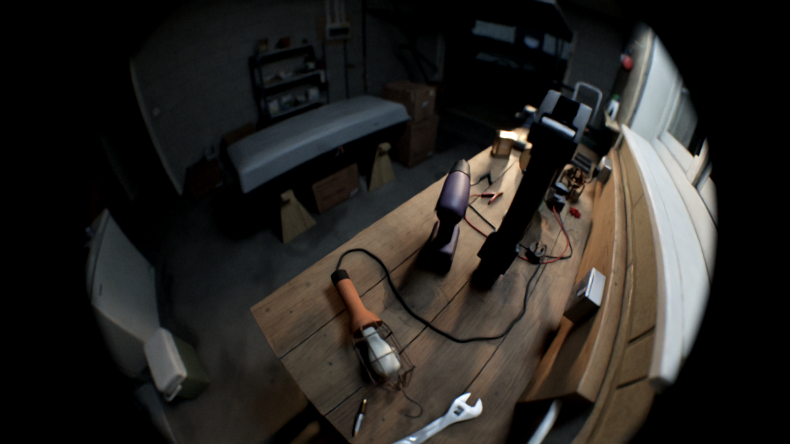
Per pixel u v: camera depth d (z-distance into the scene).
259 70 1.924
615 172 0.620
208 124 2.092
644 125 0.590
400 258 0.593
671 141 0.405
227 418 0.770
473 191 0.794
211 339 1.112
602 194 0.685
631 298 0.256
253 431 0.761
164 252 1.553
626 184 0.542
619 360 0.190
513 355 0.411
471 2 1.776
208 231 1.784
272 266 1.579
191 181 1.928
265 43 1.866
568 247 0.621
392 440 0.298
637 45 0.555
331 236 1.805
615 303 0.275
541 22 1.802
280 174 1.334
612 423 0.110
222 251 1.637
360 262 0.581
